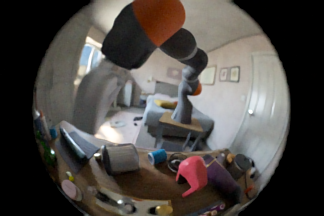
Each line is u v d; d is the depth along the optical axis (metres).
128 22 0.062
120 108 2.764
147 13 0.056
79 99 0.053
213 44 1.321
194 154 0.335
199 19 0.670
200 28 0.931
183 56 0.242
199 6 0.337
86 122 0.062
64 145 0.143
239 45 0.663
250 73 0.620
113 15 0.579
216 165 0.186
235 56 0.879
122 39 0.075
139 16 0.058
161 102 1.583
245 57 0.637
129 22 0.062
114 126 1.581
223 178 0.136
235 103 1.022
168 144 1.120
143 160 0.267
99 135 1.209
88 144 0.234
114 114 2.206
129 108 2.950
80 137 0.243
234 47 0.819
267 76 0.287
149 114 1.390
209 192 0.135
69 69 0.472
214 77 1.642
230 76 1.121
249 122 0.681
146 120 1.413
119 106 2.903
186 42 0.193
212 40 1.177
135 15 0.056
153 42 0.103
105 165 0.134
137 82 3.157
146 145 1.345
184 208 0.094
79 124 0.058
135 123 1.953
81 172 0.111
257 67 0.443
